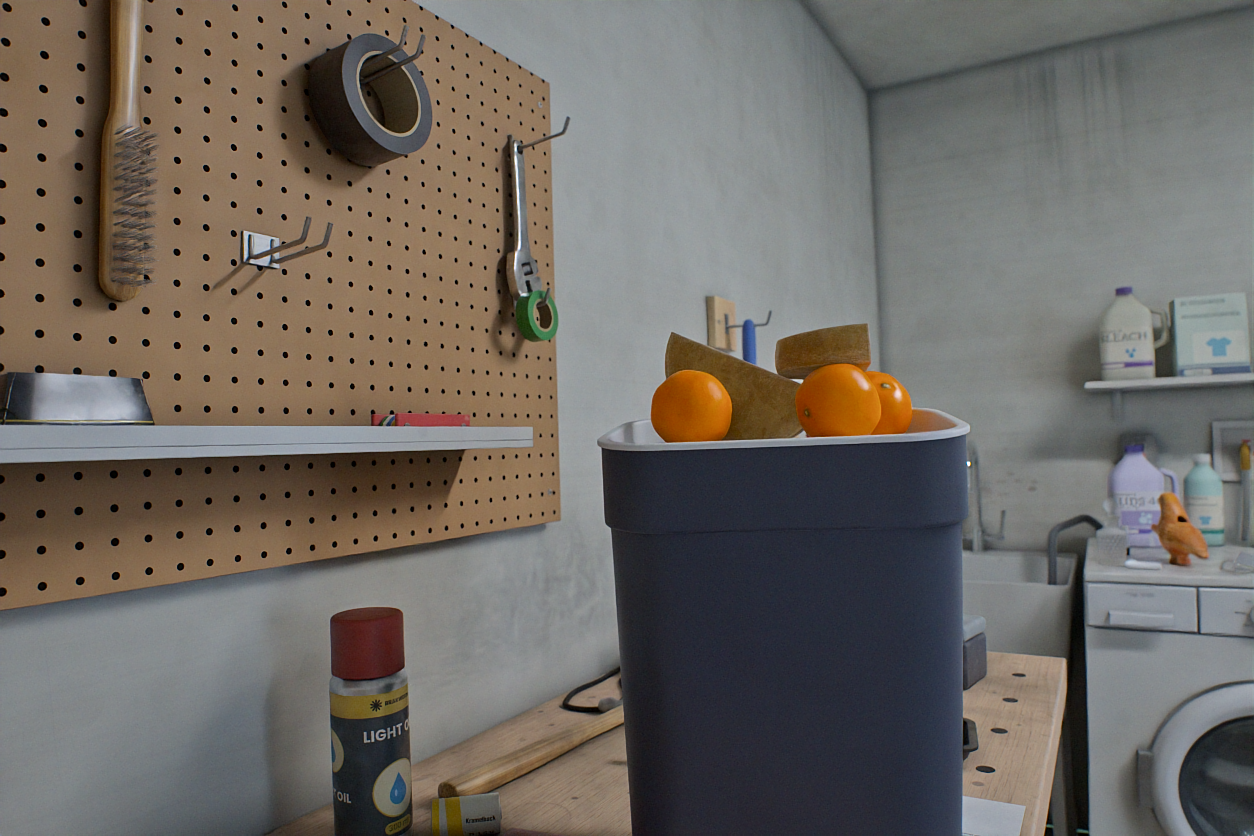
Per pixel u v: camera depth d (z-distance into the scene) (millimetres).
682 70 1519
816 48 2282
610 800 763
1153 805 1673
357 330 801
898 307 2725
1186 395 2295
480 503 947
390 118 825
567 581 1131
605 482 572
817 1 2188
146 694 629
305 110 756
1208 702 1620
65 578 562
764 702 532
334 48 753
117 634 613
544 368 1066
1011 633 1994
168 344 635
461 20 987
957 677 533
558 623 1108
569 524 1141
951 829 528
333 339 775
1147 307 2348
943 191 2652
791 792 530
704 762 540
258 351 705
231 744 689
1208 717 1611
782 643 528
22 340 544
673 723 544
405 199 864
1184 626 1673
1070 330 2455
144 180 589
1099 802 1752
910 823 518
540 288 1024
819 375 553
